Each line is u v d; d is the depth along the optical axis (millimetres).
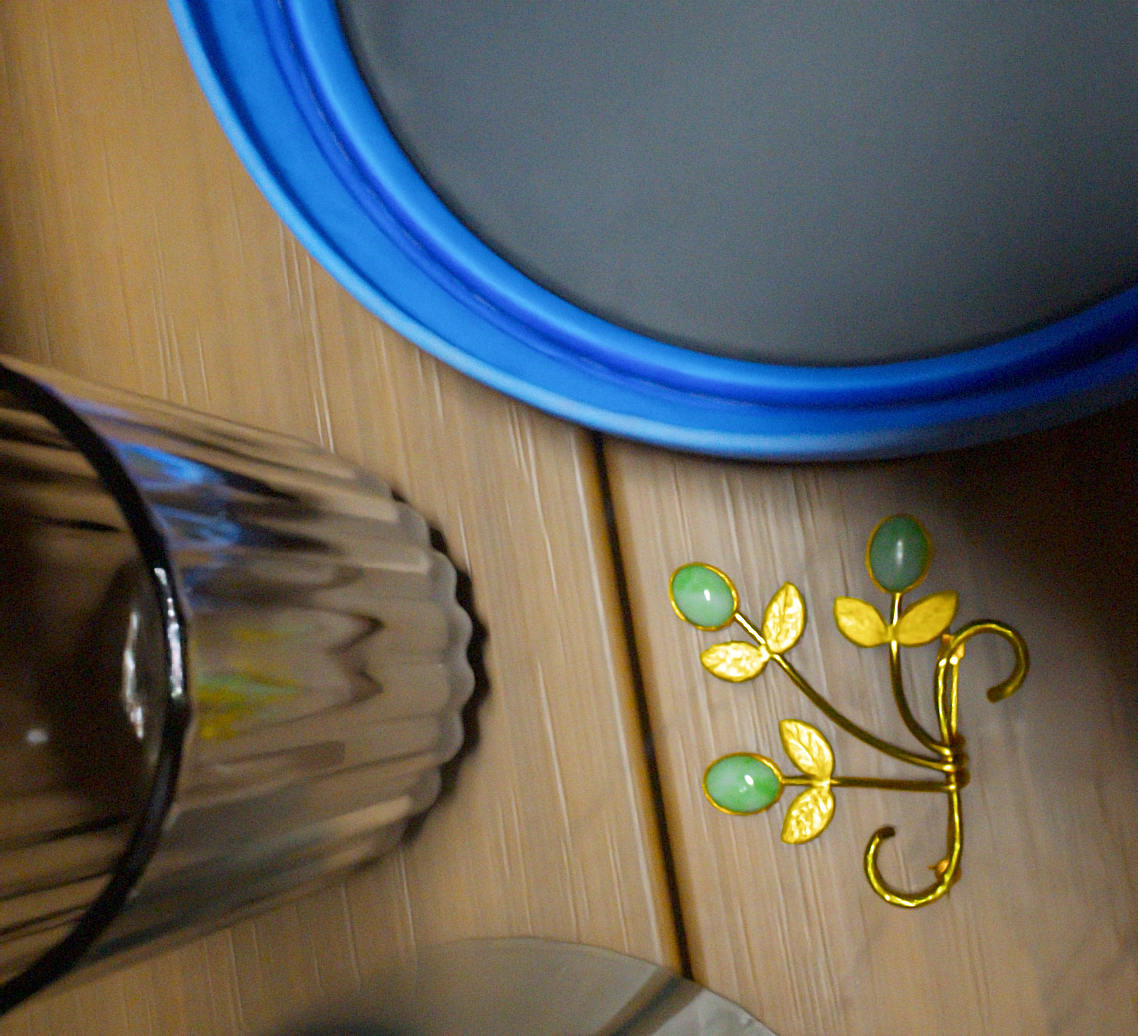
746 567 250
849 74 245
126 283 276
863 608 243
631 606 255
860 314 245
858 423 230
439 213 254
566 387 237
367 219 250
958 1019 239
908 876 242
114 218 277
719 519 251
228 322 272
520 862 255
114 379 276
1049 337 230
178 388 273
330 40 259
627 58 253
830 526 247
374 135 256
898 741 243
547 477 258
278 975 264
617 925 251
